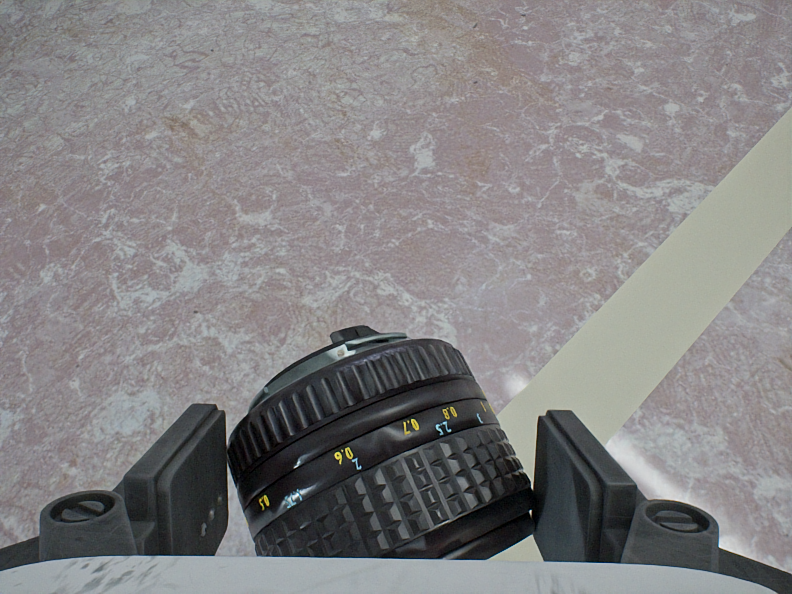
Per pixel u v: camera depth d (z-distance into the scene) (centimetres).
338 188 28.8
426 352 13.5
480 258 26.0
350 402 12.4
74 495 9.8
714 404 21.8
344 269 26.3
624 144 28.7
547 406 22.3
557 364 23.1
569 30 33.4
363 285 25.8
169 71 34.7
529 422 22.0
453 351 14.4
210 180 29.9
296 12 36.6
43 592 6.3
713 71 30.7
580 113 30.0
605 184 27.5
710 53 31.5
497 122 30.2
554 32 33.4
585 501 10.5
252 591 6.3
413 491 11.7
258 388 23.7
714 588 6.6
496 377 23.1
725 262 24.8
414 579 6.6
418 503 11.6
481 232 26.7
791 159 27.3
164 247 27.9
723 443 21.0
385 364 12.9
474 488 12.0
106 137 32.2
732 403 21.7
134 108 33.3
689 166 27.6
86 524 9.0
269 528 12.6
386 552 11.2
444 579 6.6
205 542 12.4
